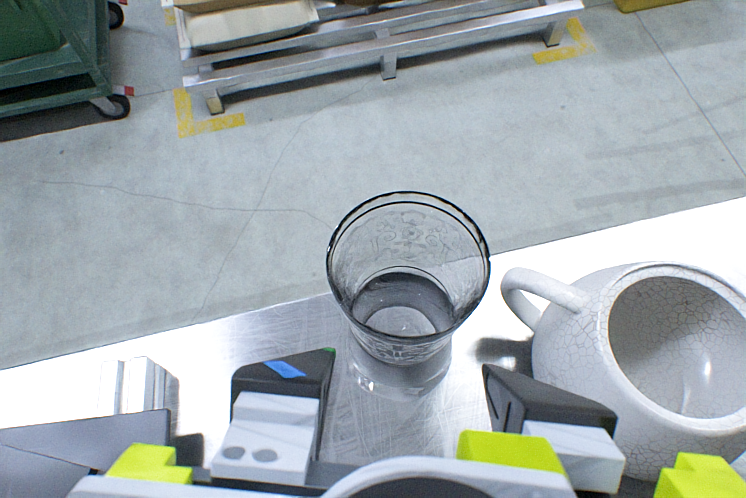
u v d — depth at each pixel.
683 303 0.346
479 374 0.354
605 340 0.280
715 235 0.394
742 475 0.324
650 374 0.345
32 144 1.564
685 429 0.257
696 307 0.341
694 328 0.347
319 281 1.352
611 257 0.389
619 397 0.267
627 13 1.735
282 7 1.450
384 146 1.529
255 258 1.385
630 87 1.600
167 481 0.135
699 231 0.396
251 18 1.448
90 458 0.303
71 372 0.362
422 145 1.527
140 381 0.327
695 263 0.385
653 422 0.261
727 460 0.277
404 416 0.344
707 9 1.733
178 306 1.332
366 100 1.604
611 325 0.360
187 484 0.137
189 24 1.435
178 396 0.353
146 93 1.638
